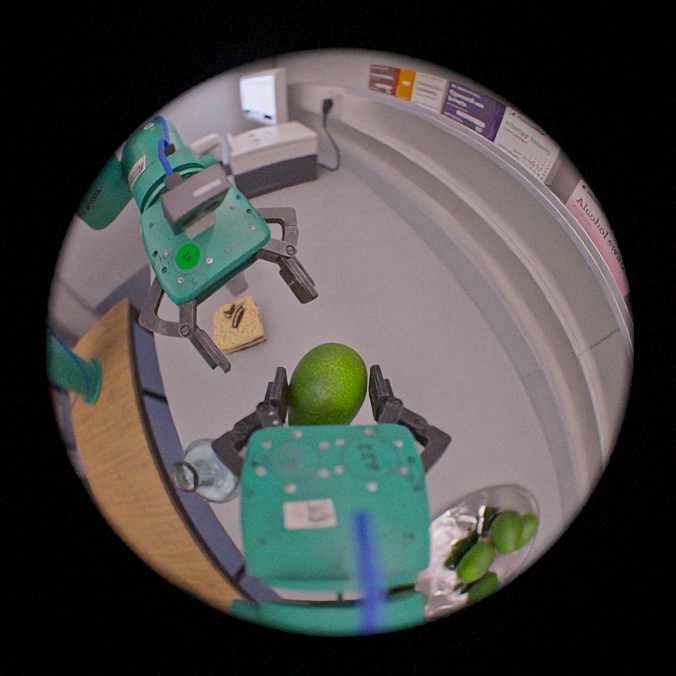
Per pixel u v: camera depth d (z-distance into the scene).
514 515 0.250
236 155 0.397
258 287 0.440
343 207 0.535
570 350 0.270
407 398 0.379
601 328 0.164
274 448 0.124
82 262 0.714
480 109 0.144
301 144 0.445
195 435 0.336
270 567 0.064
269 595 0.754
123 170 0.116
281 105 0.461
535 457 0.335
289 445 0.127
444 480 0.329
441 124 0.194
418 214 0.473
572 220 0.123
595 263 0.117
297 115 0.663
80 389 0.293
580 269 0.174
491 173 0.232
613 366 0.148
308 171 0.536
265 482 0.104
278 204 0.534
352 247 0.485
